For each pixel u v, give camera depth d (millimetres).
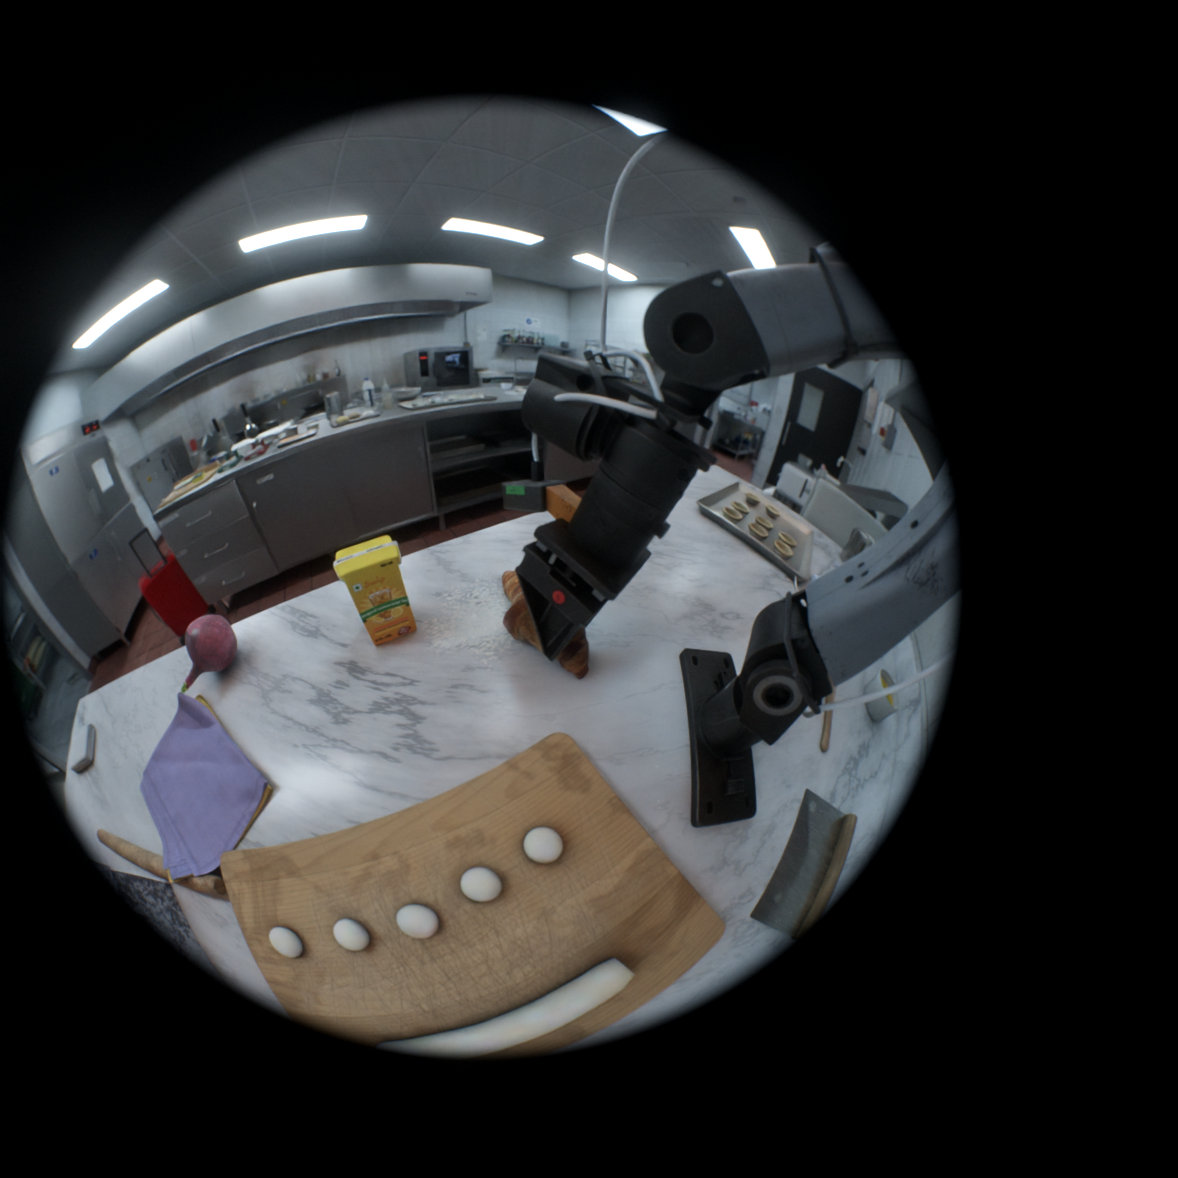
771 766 143
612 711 228
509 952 73
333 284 1681
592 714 228
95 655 881
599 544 185
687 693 223
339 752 204
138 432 1751
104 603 881
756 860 81
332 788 178
